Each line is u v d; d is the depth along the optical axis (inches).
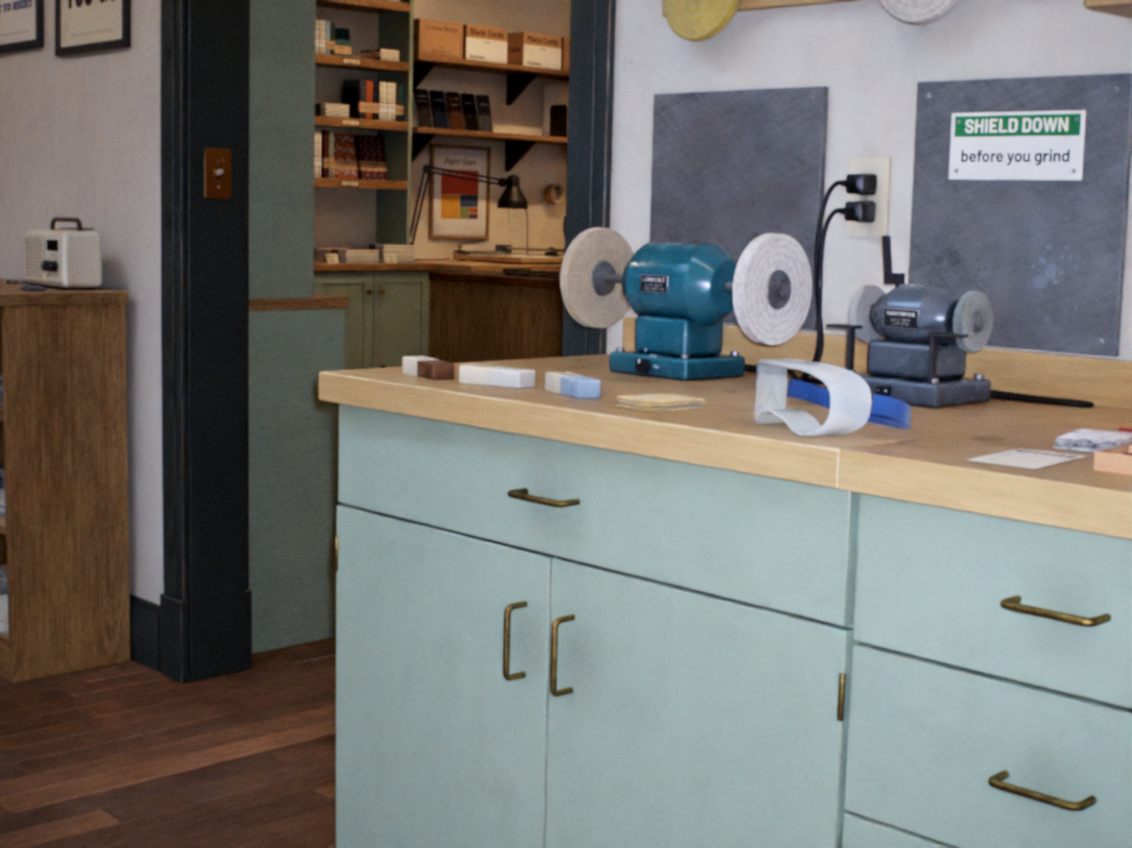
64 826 112.20
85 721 135.40
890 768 62.09
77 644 149.90
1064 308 80.81
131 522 153.72
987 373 83.18
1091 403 77.74
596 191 104.06
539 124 309.04
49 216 161.72
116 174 151.04
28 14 161.51
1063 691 56.42
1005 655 58.03
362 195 281.66
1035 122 81.09
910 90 87.02
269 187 153.13
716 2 94.12
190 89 140.68
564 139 301.43
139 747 129.31
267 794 119.82
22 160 165.35
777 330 84.09
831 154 91.16
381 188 273.36
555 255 308.53
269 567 158.01
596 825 74.45
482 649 79.50
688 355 85.66
